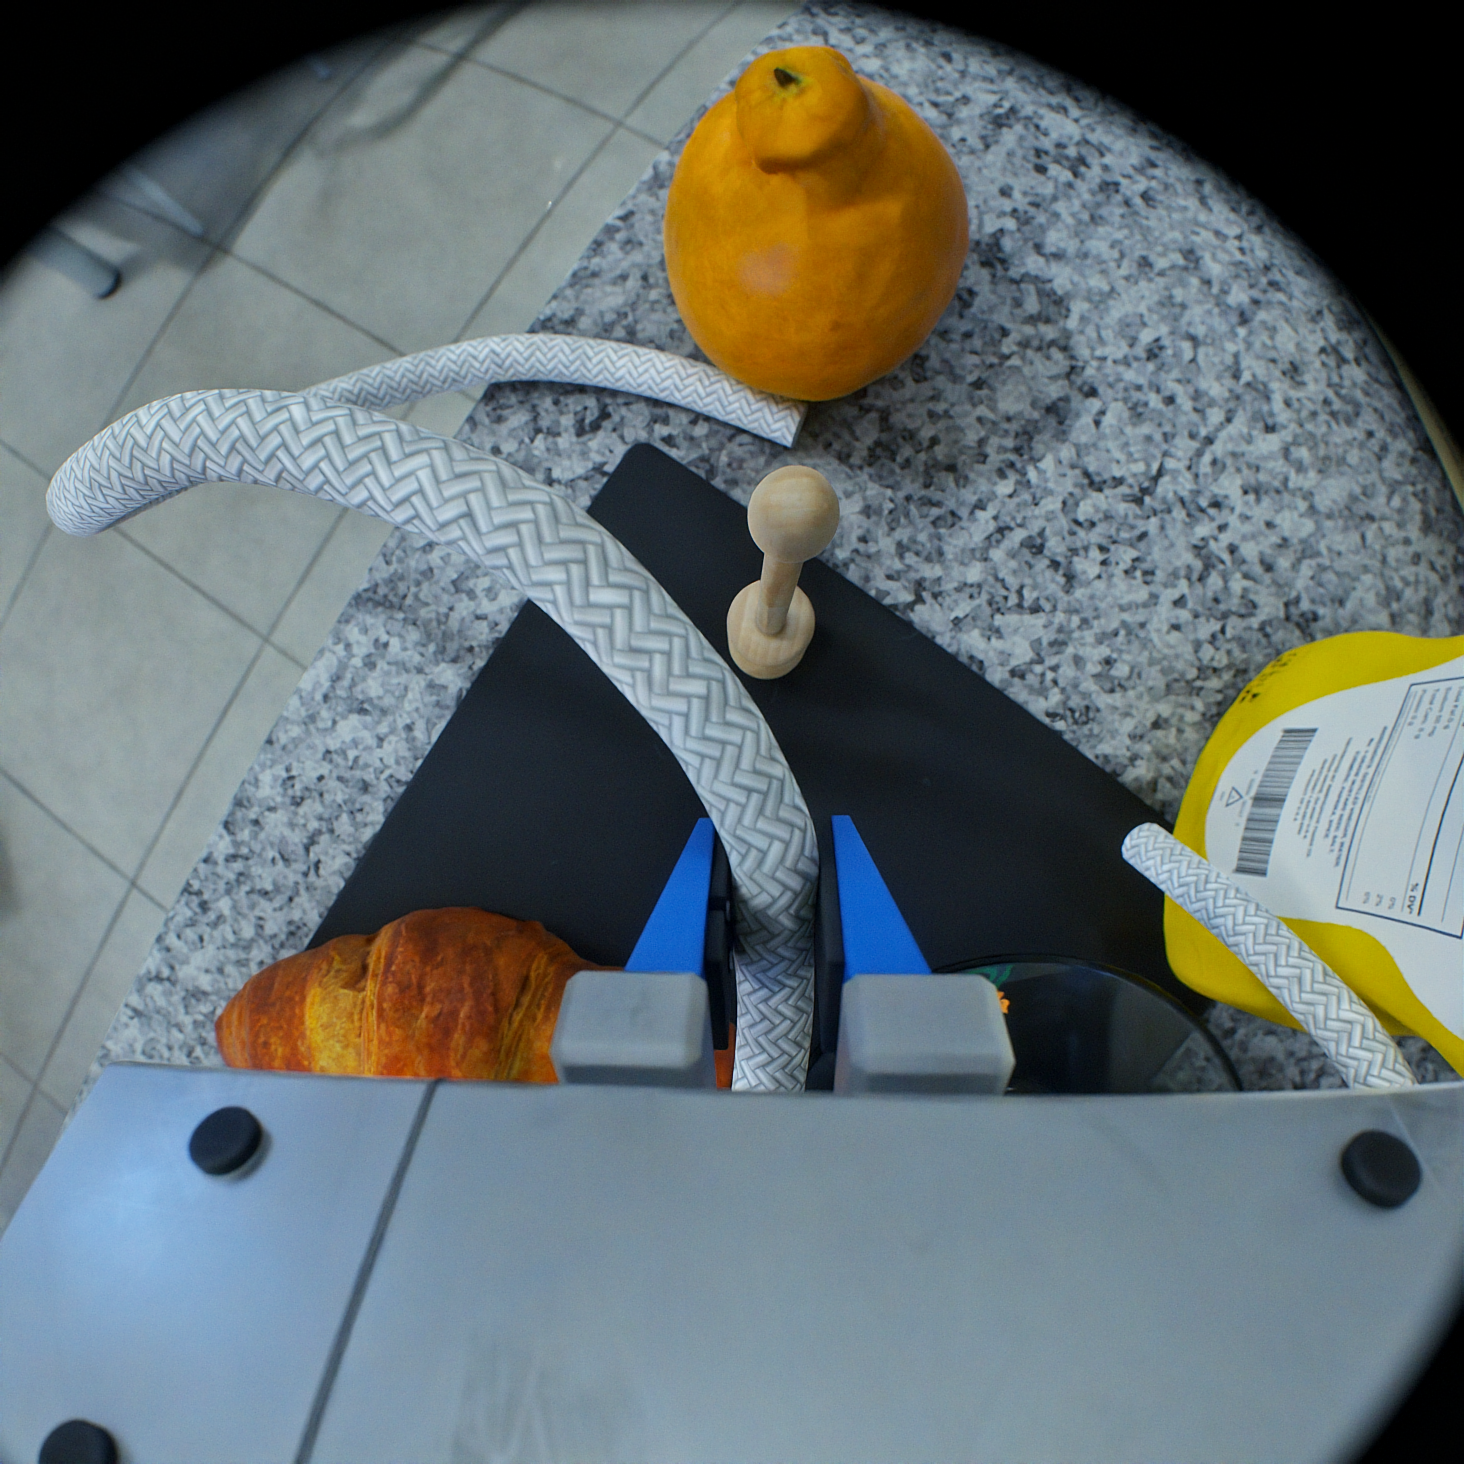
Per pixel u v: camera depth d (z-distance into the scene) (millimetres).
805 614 179
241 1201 59
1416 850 122
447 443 83
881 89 133
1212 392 188
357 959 200
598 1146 61
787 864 94
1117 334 188
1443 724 123
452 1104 65
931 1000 74
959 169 186
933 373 195
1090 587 198
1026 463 196
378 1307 53
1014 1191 54
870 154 129
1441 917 114
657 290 199
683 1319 50
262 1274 55
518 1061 186
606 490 205
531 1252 55
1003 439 196
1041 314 190
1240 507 191
